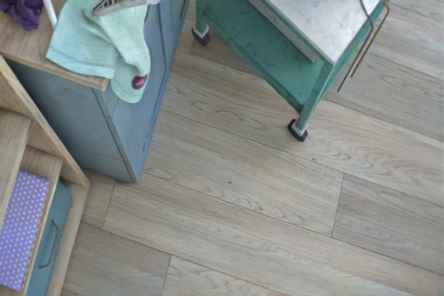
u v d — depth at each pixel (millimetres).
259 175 1936
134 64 1100
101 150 1561
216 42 2035
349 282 1866
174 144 1951
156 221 1892
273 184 1931
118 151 1506
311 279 1865
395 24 2073
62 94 1212
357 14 1431
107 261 1859
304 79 1780
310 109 1703
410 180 1946
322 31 1417
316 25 1420
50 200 1500
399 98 2010
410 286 1868
